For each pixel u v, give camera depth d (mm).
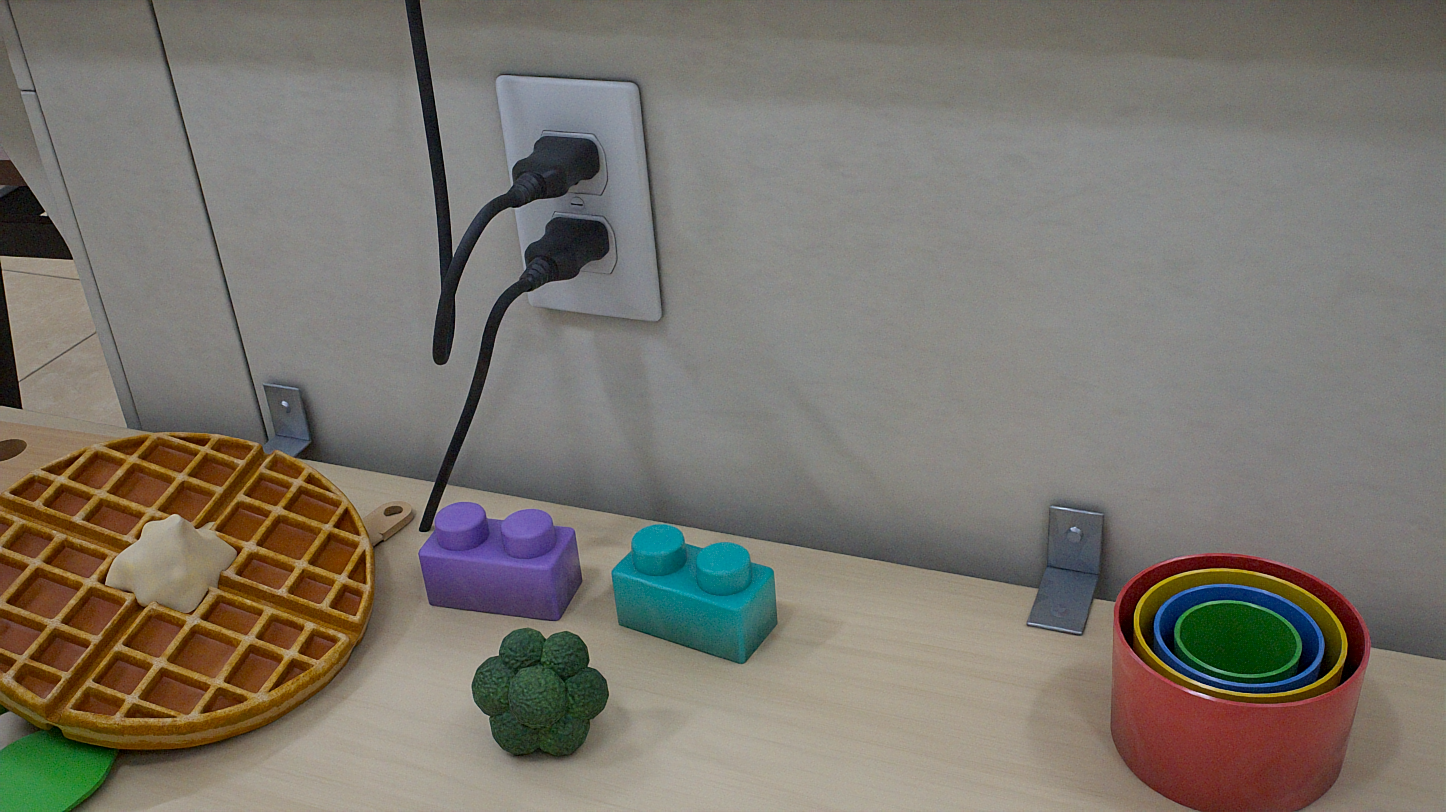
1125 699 555
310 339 794
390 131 704
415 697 636
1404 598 624
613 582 655
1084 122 574
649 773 586
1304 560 633
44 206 872
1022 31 566
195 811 587
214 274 797
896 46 588
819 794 570
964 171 603
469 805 578
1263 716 515
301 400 813
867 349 663
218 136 747
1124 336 613
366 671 653
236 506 696
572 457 764
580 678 586
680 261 678
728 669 636
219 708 615
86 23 743
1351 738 574
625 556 662
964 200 610
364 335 777
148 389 864
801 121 620
